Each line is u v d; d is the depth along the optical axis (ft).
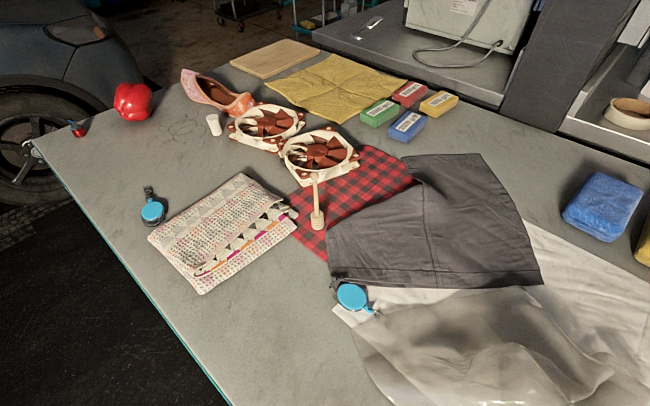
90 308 4.450
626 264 1.491
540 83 2.117
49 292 4.625
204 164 2.024
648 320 1.309
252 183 1.816
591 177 1.737
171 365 3.933
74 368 3.926
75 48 4.948
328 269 1.496
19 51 4.483
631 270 1.470
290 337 1.284
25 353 4.054
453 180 1.877
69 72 4.999
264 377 1.186
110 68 5.435
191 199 1.817
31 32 4.520
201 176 1.948
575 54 1.910
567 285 1.421
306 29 8.613
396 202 1.697
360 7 13.200
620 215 1.542
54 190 5.600
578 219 1.591
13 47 4.424
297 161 1.993
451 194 1.793
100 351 4.058
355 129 2.261
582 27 1.823
